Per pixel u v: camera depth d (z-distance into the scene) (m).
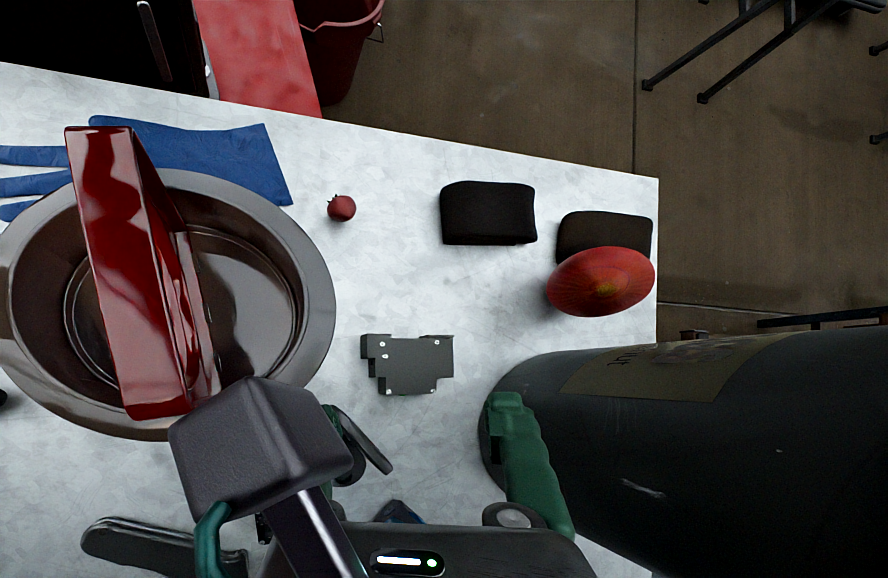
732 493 0.133
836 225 1.654
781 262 1.579
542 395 0.240
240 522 0.256
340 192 0.277
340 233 0.276
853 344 0.133
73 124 0.242
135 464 0.243
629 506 0.172
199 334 0.167
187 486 0.054
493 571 0.077
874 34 1.744
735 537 0.133
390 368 0.262
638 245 0.300
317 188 0.274
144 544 0.229
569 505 0.213
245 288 0.175
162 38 0.280
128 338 0.091
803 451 0.119
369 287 0.280
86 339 0.160
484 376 0.297
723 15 1.554
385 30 1.242
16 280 0.125
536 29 1.364
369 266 0.280
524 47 1.351
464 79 1.297
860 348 0.129
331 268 0.274
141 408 0.093
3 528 0.227
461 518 0.289
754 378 0.145
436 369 0.270
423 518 0.283
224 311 0.172
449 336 0.273
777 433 0.127
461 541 0.087
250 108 0.266
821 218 1.636
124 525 0.231
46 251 0.134
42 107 0.239
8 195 0.232
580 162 1.386
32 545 0.230
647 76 1.462
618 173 0.330
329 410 0.196
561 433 0.212
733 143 1.544
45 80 0.239
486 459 0.285
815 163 1.639
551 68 1.372
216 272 0.172
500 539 0.085
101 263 0.090
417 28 1.266
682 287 1.466
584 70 1.402
